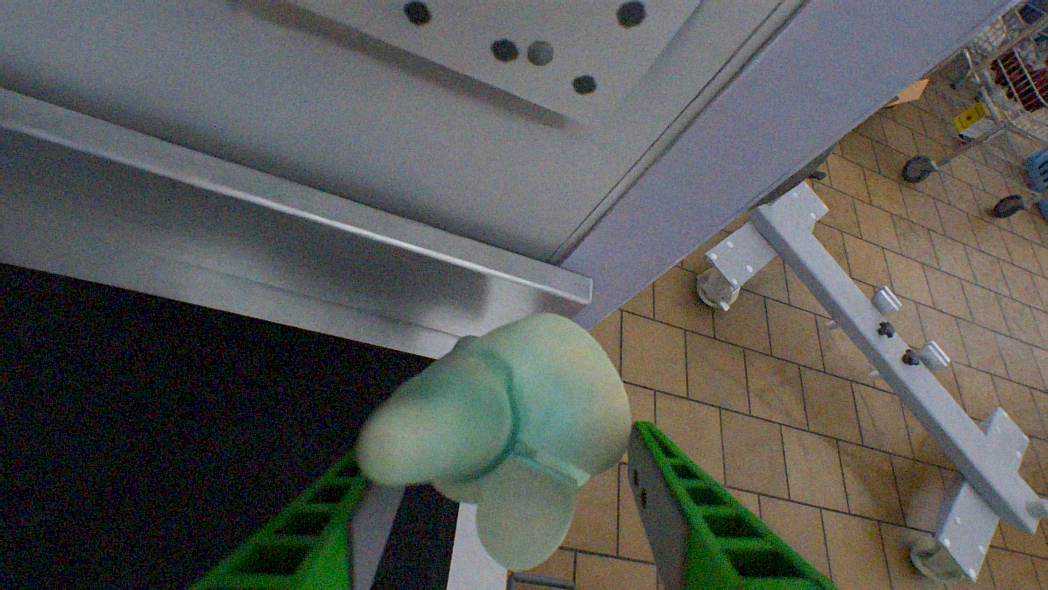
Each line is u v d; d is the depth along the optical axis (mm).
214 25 192
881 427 1749
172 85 218
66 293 255
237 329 276
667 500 95
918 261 2233
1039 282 2533
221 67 207
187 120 233
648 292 1620
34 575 212
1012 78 2190
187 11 189
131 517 230
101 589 217
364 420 280
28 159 223
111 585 219
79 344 248
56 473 227
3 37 207
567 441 122
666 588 95
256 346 276
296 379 276
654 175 228
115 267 271
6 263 251
